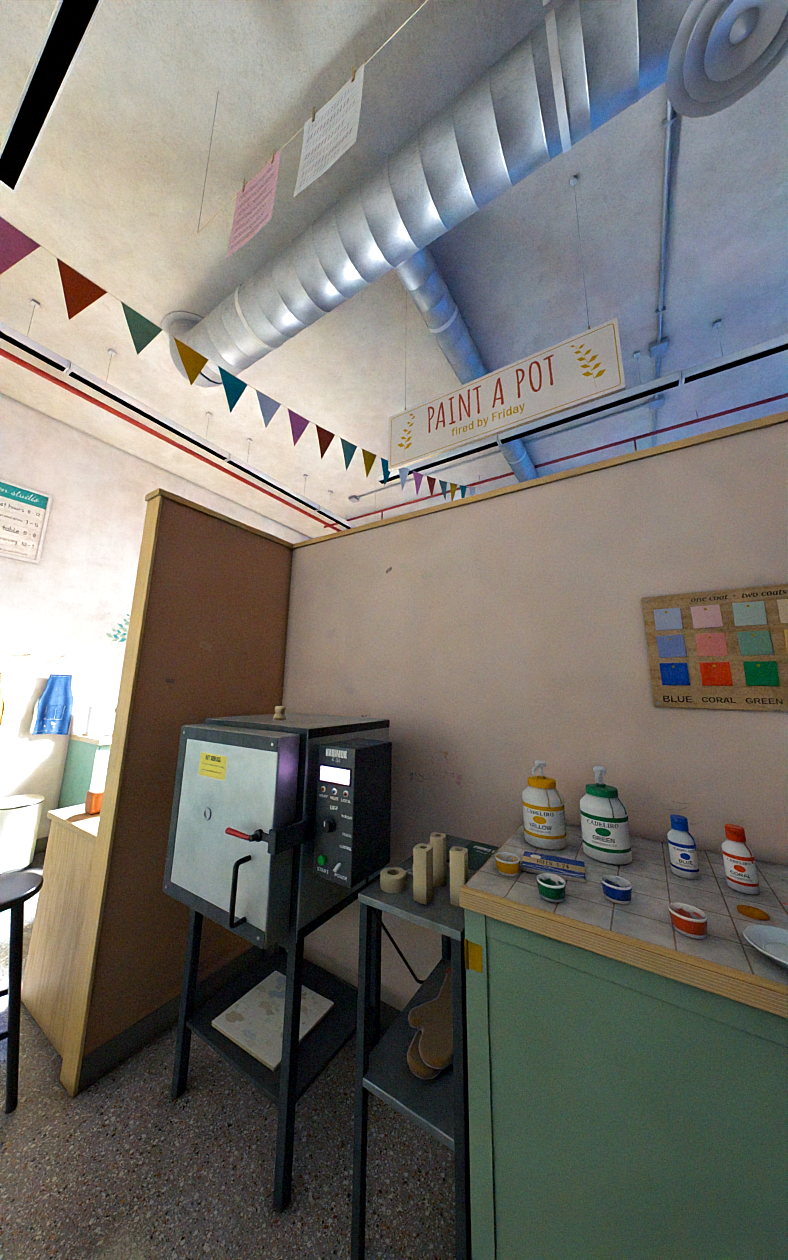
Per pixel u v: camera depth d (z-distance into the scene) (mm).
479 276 2187
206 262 2135
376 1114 1212
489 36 1382
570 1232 685
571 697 1347
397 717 1713
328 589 2084
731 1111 607
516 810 1380
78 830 1589
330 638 2014
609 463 1401
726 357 2347
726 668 1123
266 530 5320
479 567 1623
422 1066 938
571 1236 683
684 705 1165
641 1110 662
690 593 1204
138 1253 909
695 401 3104
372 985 1377
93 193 1841
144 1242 927
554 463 3982
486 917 844
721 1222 593
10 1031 1242
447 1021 1037
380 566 1915
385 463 3011
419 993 1192
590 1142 691
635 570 1308
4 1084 1286
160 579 1638
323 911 1179
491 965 827
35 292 2313
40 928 1643
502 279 2201
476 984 832
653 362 2742
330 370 2852
